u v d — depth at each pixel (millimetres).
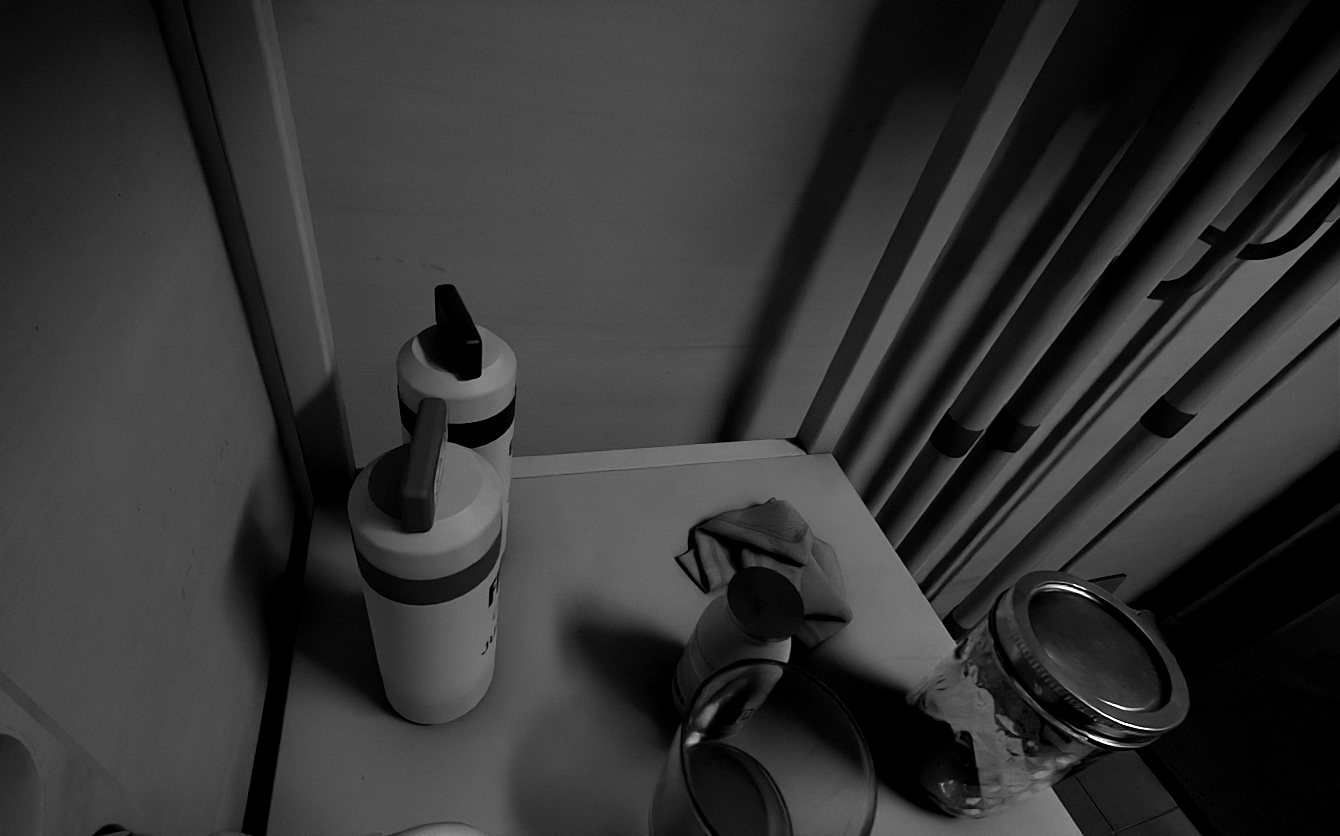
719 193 413
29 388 147
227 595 271
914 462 605
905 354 584
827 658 377
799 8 348
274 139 255
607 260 424
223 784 258
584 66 337
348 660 321
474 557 225
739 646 278
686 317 478
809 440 516
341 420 364
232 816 267
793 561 395
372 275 384
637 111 362
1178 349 719
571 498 432
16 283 145
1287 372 609
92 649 168
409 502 195
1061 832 328
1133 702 242
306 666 315
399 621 237
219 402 272
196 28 225
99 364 178
